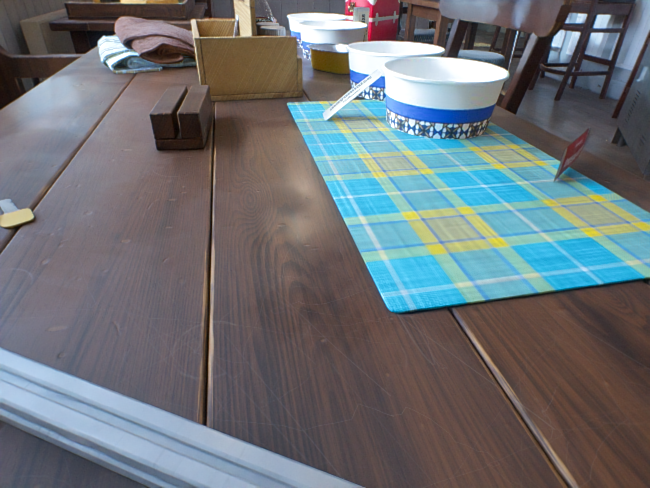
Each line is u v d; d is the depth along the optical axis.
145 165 0.409
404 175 0.397
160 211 0.333
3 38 1.532
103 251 0.285
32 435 0.174
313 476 0.142
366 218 0.327
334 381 0.200
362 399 0.192
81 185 0.369
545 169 0.418
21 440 0.172
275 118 0.545
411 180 0.388
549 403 0.192
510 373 0.206
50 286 0.253
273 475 0.143
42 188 0.363
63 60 1.239
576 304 0.251
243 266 0.275
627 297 0.257
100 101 0.593
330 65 0.783
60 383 0.171
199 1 4.165
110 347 0.214
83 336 0.220
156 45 0.749
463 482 0.162
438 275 0.268
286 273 0.270
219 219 0.325
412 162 0.425
